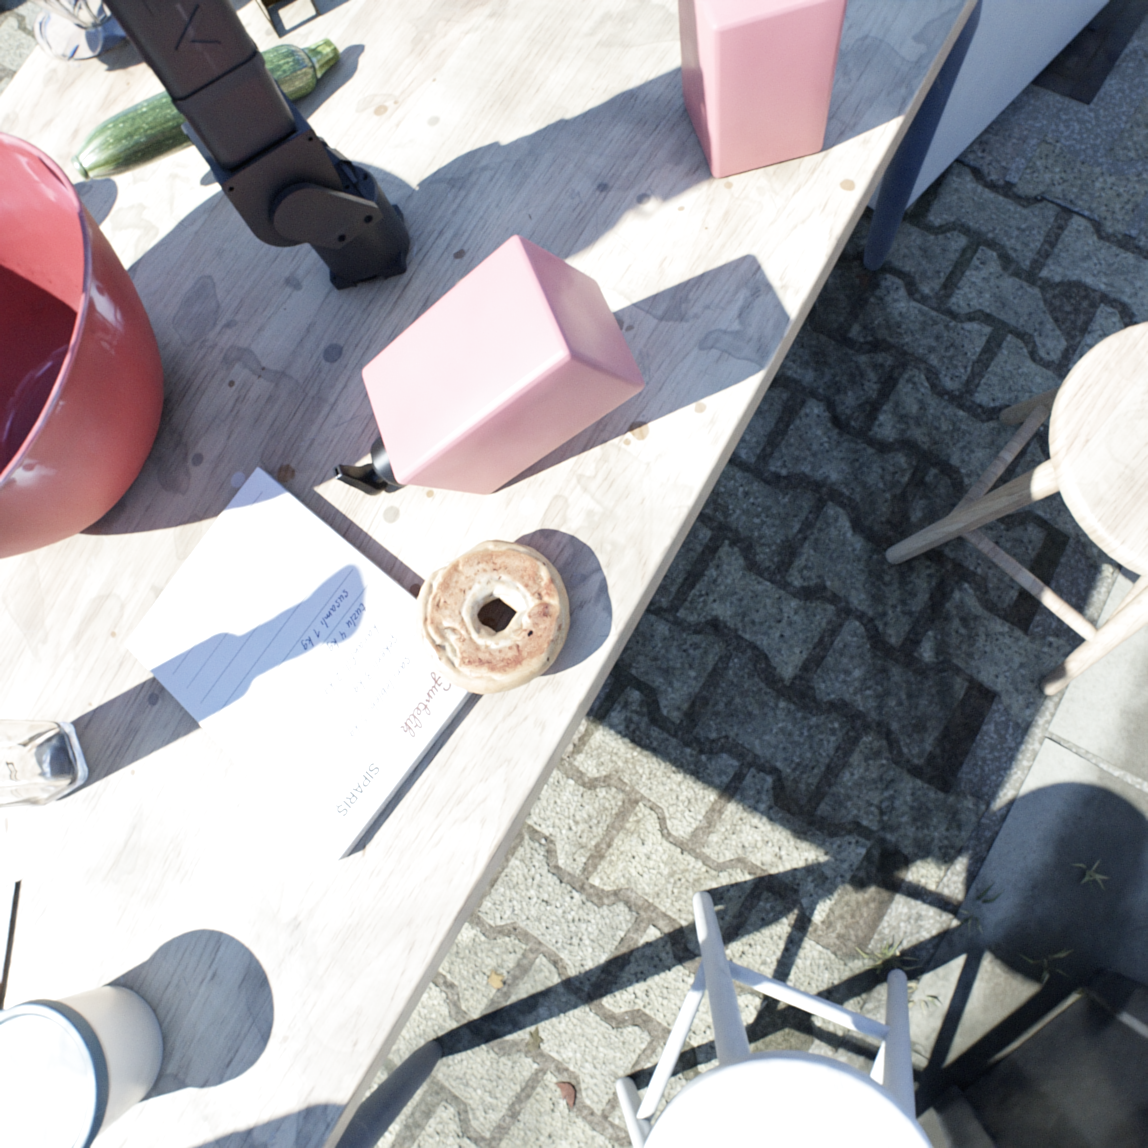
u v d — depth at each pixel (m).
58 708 0.502
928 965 1.055
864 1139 0.641
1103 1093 0.819
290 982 0.438
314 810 0.444
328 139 0.563
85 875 0.474
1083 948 1.023
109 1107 0.392
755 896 1.114
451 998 1.154
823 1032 1.056
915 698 1.131
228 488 0.512
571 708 0.444
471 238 0.520
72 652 0.509
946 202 1.281
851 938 1.080
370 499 0.492
